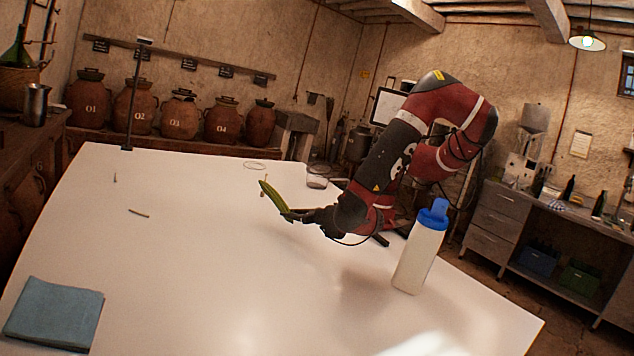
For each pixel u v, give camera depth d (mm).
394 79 4498
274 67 4446
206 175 1212
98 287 422
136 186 896
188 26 3504
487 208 2447
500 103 3115
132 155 1140
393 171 665
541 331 1525
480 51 3389
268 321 525
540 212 2561
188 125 3304
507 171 2679
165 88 3520
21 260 355
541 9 2063
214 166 1350
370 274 805
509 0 2770
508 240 2225
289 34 4452
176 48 3482
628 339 1270
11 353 183
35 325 251
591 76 2300
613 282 1563
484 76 3316
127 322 381
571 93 2464
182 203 906
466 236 2559
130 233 642
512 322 636
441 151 895
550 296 2015
